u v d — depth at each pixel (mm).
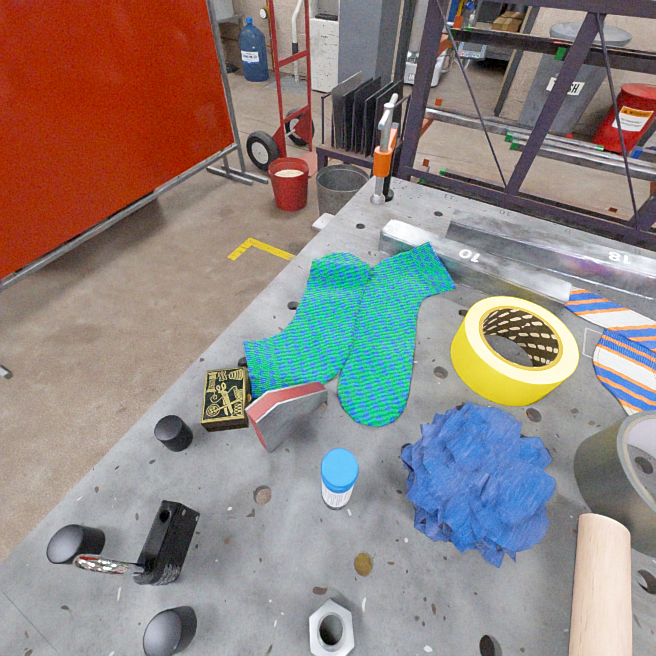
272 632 239
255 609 247
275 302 437
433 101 3250
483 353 331
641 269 432
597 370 378
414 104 1553
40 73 1176
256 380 356
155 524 237
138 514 284
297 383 358
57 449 1143
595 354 392
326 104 3157
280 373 365
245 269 1719
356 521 283
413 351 387
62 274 1675
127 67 1407
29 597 249
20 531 993
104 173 1495
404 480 304
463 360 357
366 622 243
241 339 399
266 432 279
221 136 1989
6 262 1308
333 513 287
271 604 249
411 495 257
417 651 234
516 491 248
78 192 1433
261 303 436
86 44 1256
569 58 1201
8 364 1347
